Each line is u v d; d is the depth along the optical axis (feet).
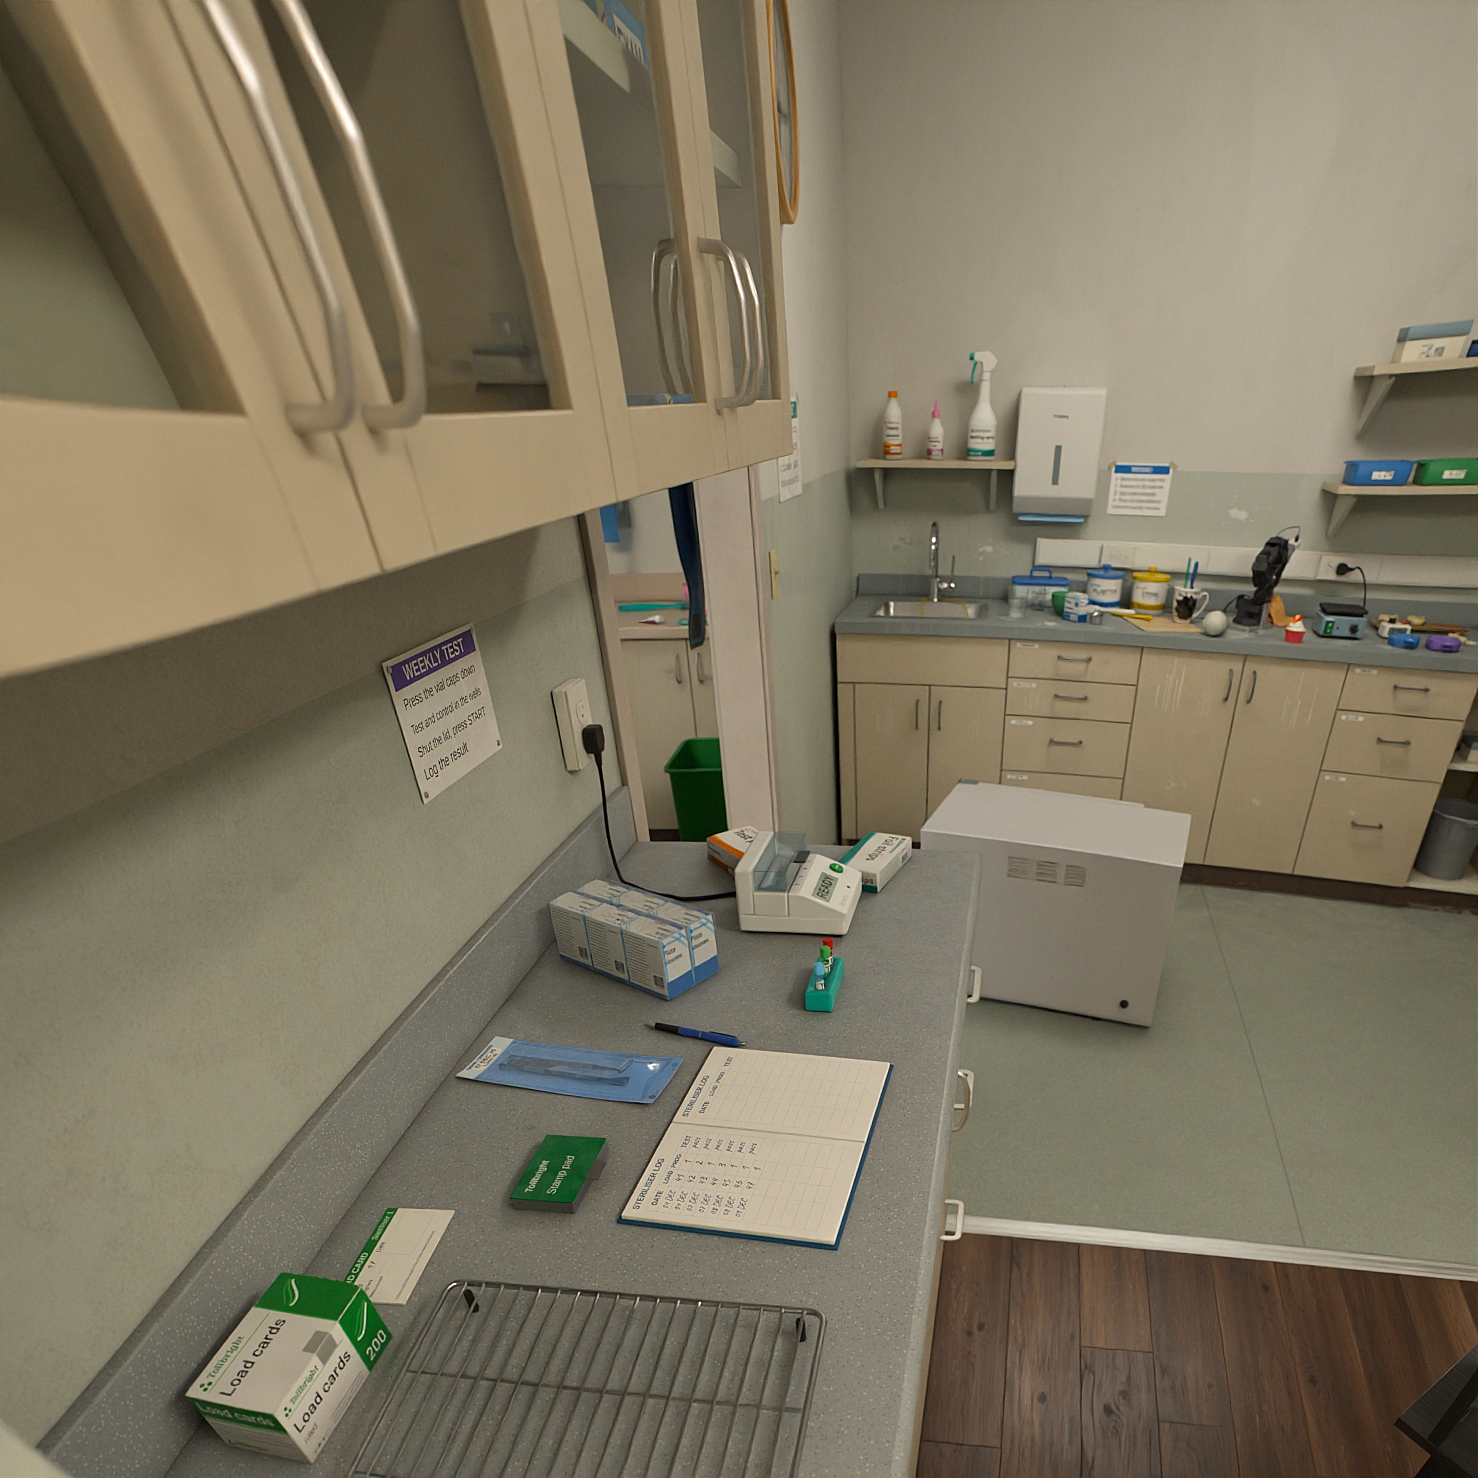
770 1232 2.923
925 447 9.893
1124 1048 8.944
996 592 10.841
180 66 1.074
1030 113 8.250
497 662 3.592
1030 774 10.829
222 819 2.364
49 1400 2.047
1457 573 9.985
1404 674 9.386
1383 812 10.471
